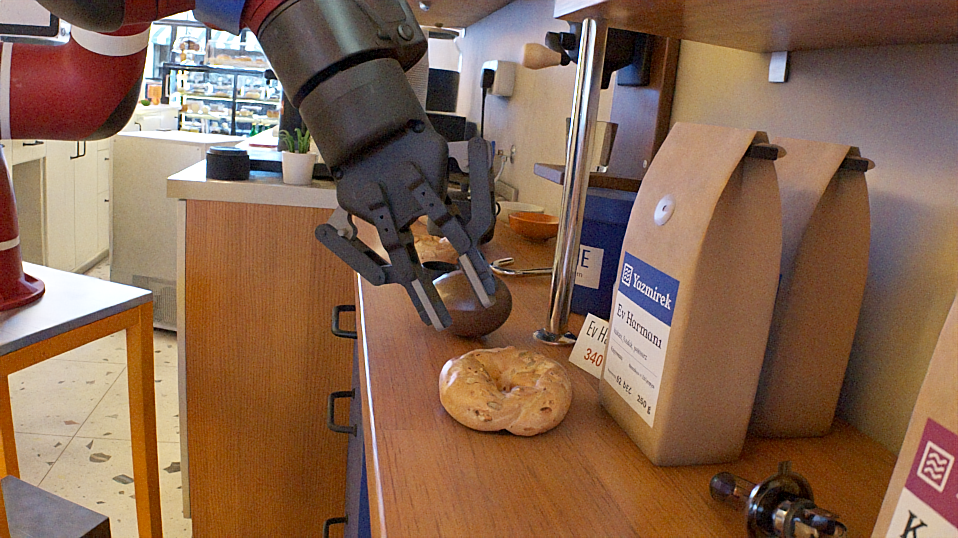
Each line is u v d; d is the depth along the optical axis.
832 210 0.412
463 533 0.308
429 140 0.431
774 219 0.365
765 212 0.365
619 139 0.892
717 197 0.354
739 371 0.382
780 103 0.582
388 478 0.348
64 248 3.166
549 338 0.584
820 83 0.529
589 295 0.672
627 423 0.421
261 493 1.505
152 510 1.138
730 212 0.363
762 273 0.371
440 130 1.945
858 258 0.414
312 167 1.410
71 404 2.134
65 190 3.131
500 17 1.725
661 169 0.424
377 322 0.594
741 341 0.377
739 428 0.391
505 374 0.458
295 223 1.382
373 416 0.417
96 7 0.371
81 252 3.407
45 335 0.862
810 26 0.433
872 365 0.456
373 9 0.434
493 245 0.984
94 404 2.160
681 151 0.411
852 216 0.411
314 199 1.378
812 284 0.413
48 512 1.105
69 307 0.953
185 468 1.460
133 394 1.087
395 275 0.442
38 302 0.955
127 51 0.840
